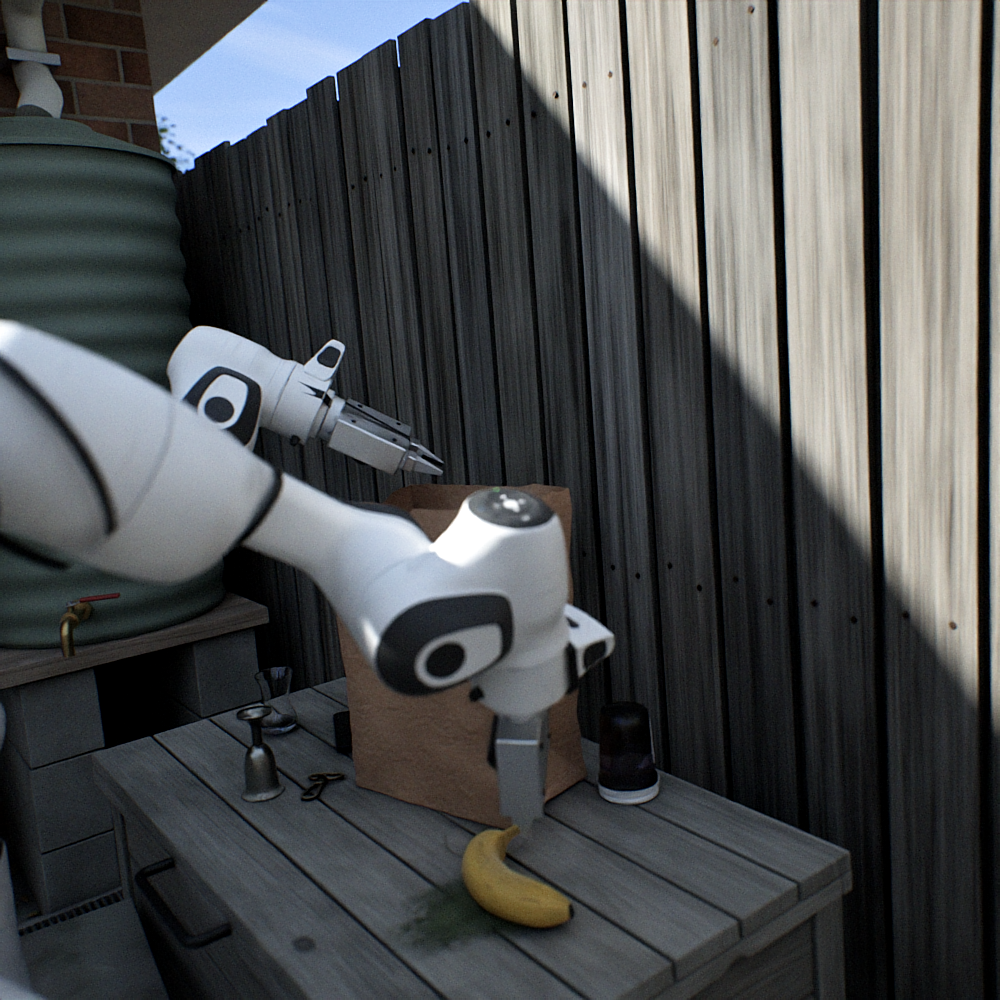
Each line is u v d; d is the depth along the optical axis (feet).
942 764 3.296
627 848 3.368
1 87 7.679
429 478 5.694
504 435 5.029
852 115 3.195
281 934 3.035
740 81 3.528
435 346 5.438
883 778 3.529
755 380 3.670
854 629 3.493
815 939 3.235
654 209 3.945
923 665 3.296
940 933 3.404
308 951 2.936
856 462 3.378
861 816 3.600
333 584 2.543
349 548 2.535
